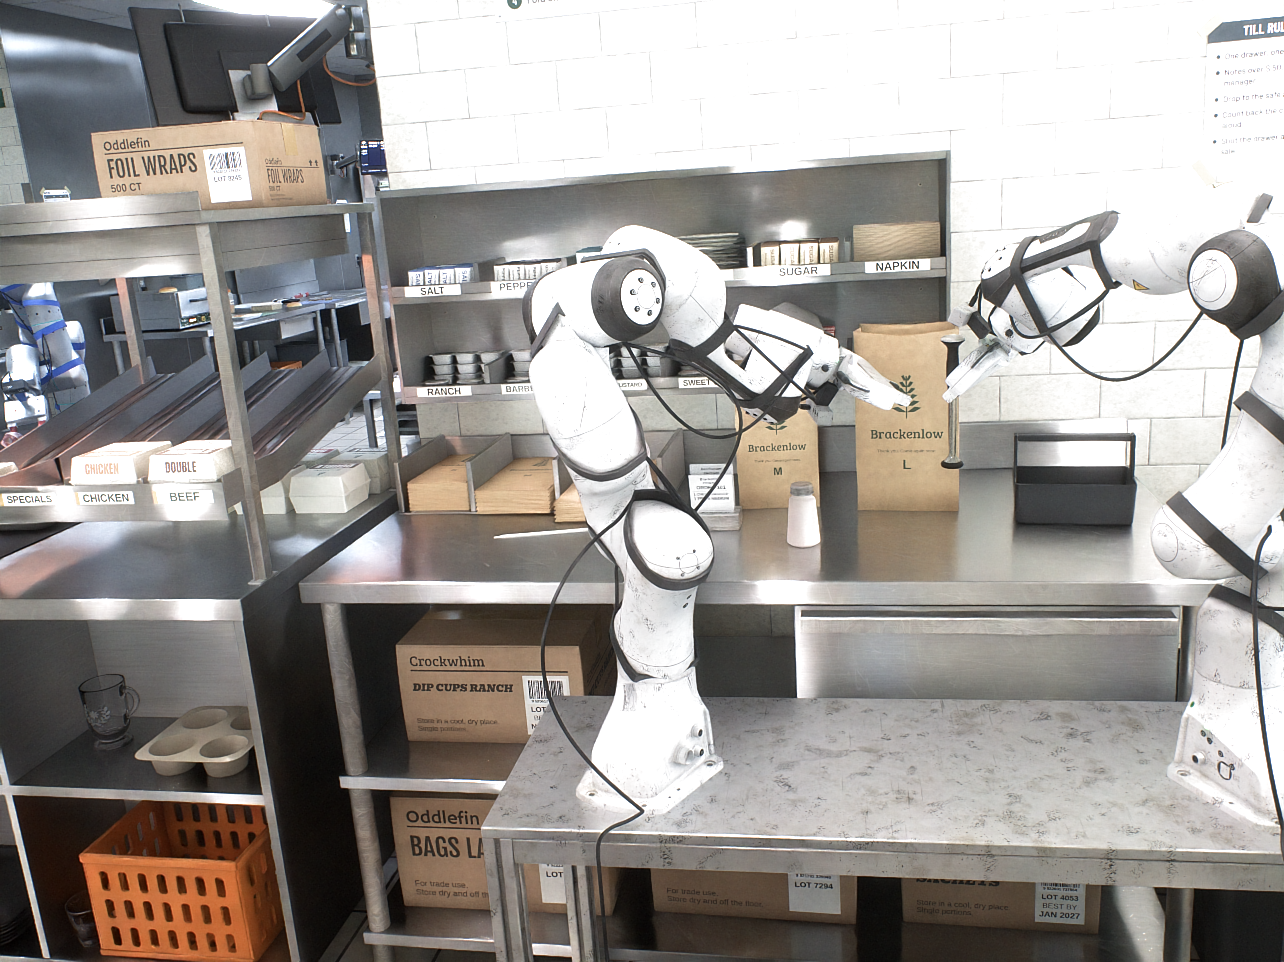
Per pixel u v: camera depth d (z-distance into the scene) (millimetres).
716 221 2312
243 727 2149
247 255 1927
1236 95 2087
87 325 6492
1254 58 2066
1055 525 1920
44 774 2058
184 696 2243
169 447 1938
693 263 1489
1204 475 1352
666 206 2323
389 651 2411
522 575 1850
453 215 2408
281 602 1968
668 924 2043
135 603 1866
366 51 2789
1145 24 2087
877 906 2053
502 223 2394
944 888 1970
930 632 1697
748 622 2538
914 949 1933
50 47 6238
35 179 6104
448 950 2318
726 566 1826
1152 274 1400
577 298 1375
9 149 6029
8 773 2024
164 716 2264
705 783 1513
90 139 6550
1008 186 2202
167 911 2227
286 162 2134
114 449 1906
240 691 2216
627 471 1412
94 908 2092
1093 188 2175
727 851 1396
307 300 8345
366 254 2356
